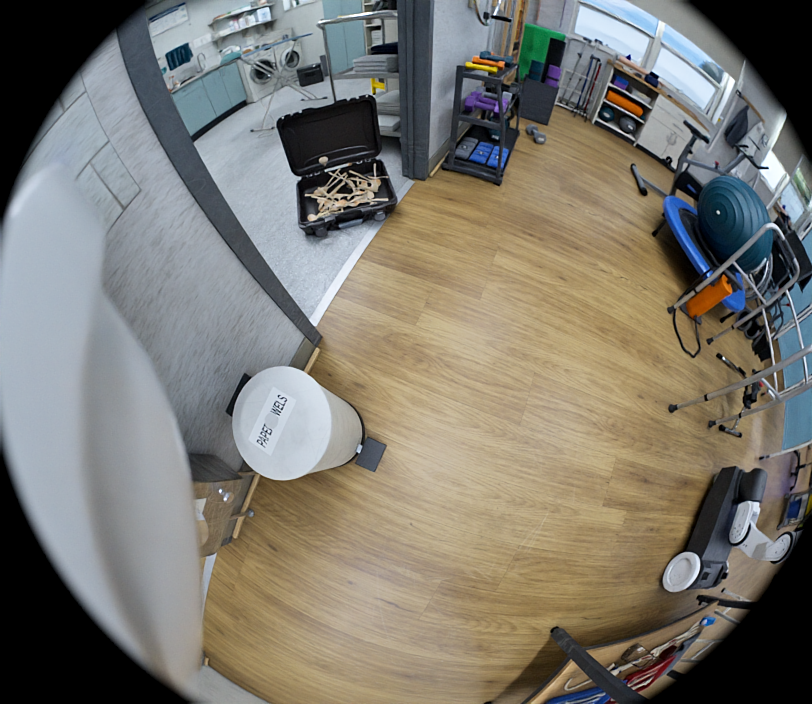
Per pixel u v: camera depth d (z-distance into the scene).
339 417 0.542
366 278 1.009
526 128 1.566
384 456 0.762
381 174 1.210
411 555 0.635
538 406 0.821
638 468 0.707
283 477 0.415
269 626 0.455
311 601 0.539
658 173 1.672
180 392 0.378
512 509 0.690
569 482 0.714
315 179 1.123
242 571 0.555
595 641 0.377
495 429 0.794
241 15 1.059
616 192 1.356
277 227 1.139
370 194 1.144
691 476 0.650
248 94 2.164
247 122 1.918
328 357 0.884
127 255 0.205
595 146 1.666
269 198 1.243
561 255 1.077
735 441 0.664
